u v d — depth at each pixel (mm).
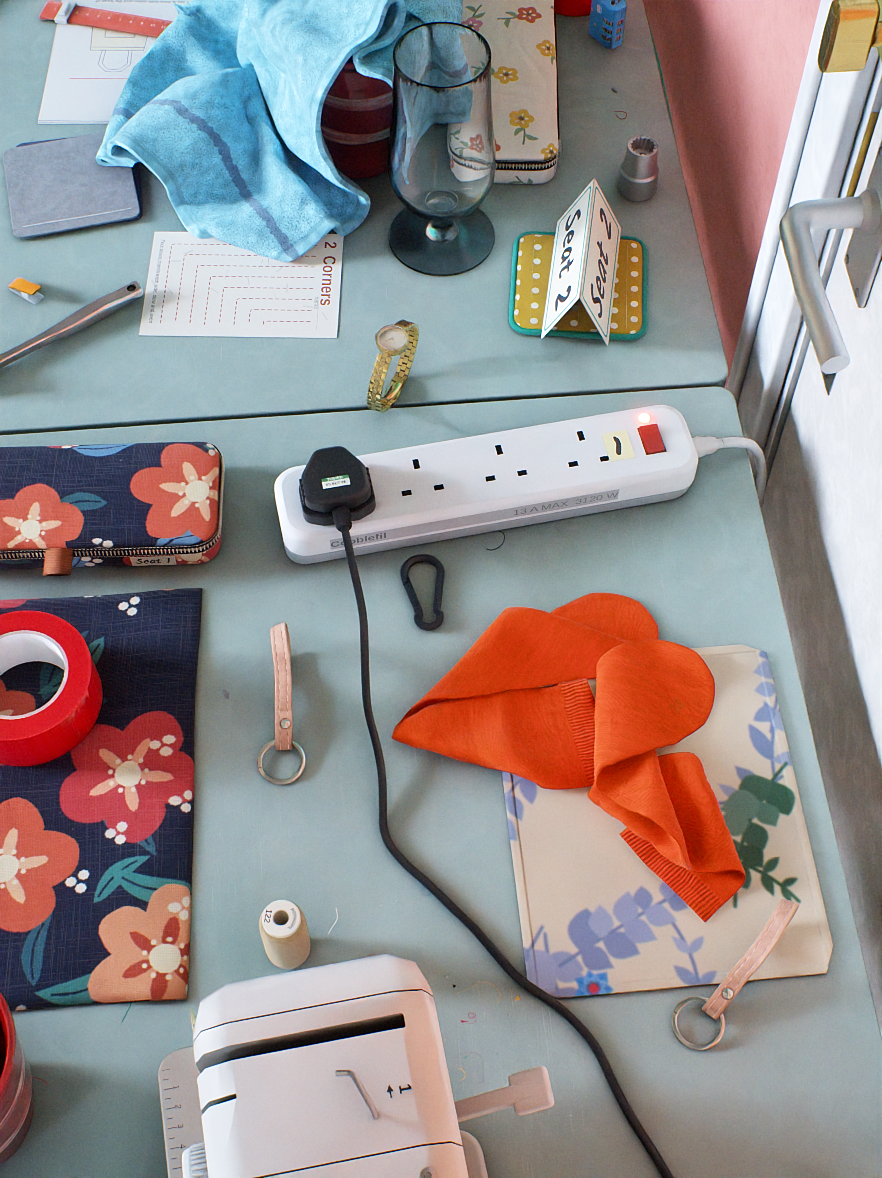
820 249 1049
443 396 1159
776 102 1137
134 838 976
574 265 1169
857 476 1029
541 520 1095
